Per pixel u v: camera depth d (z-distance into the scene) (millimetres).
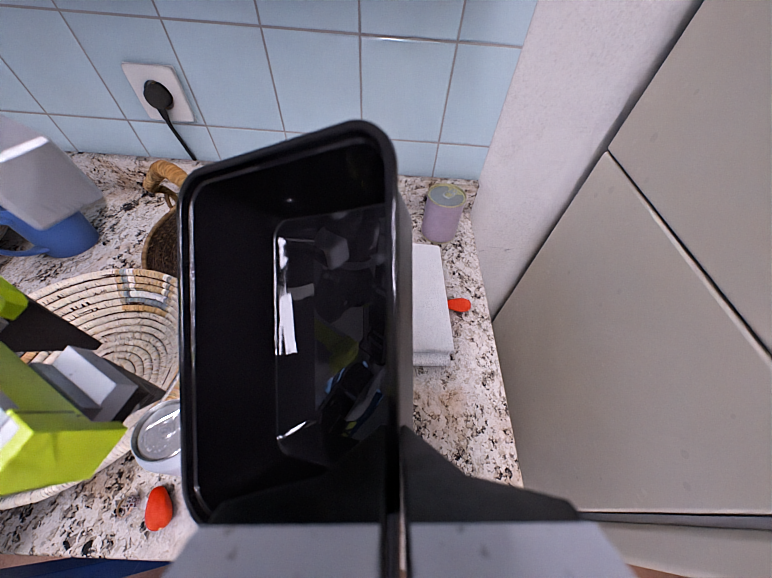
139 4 422
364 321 154
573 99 499
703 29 365
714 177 343
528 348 748
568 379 583
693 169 367
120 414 138
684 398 360
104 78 498
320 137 104
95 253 537
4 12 434
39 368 127
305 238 171
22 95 525
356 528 58
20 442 91
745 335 305
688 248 368
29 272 504
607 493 469
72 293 419
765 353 290
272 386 181
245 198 151
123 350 421
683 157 380
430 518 62
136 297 439
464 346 465
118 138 581
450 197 547
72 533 309
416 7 413
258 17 428
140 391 142
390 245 93
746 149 313
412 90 495
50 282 494
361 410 156
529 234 742
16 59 481
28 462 94
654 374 402
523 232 737
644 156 439
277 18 428
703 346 343
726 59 338
